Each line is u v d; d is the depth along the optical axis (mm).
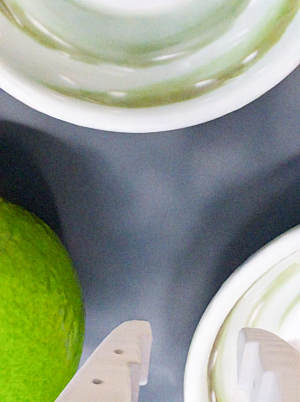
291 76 218
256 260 209
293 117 221
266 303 226
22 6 200
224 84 198
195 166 225
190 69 203
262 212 230
